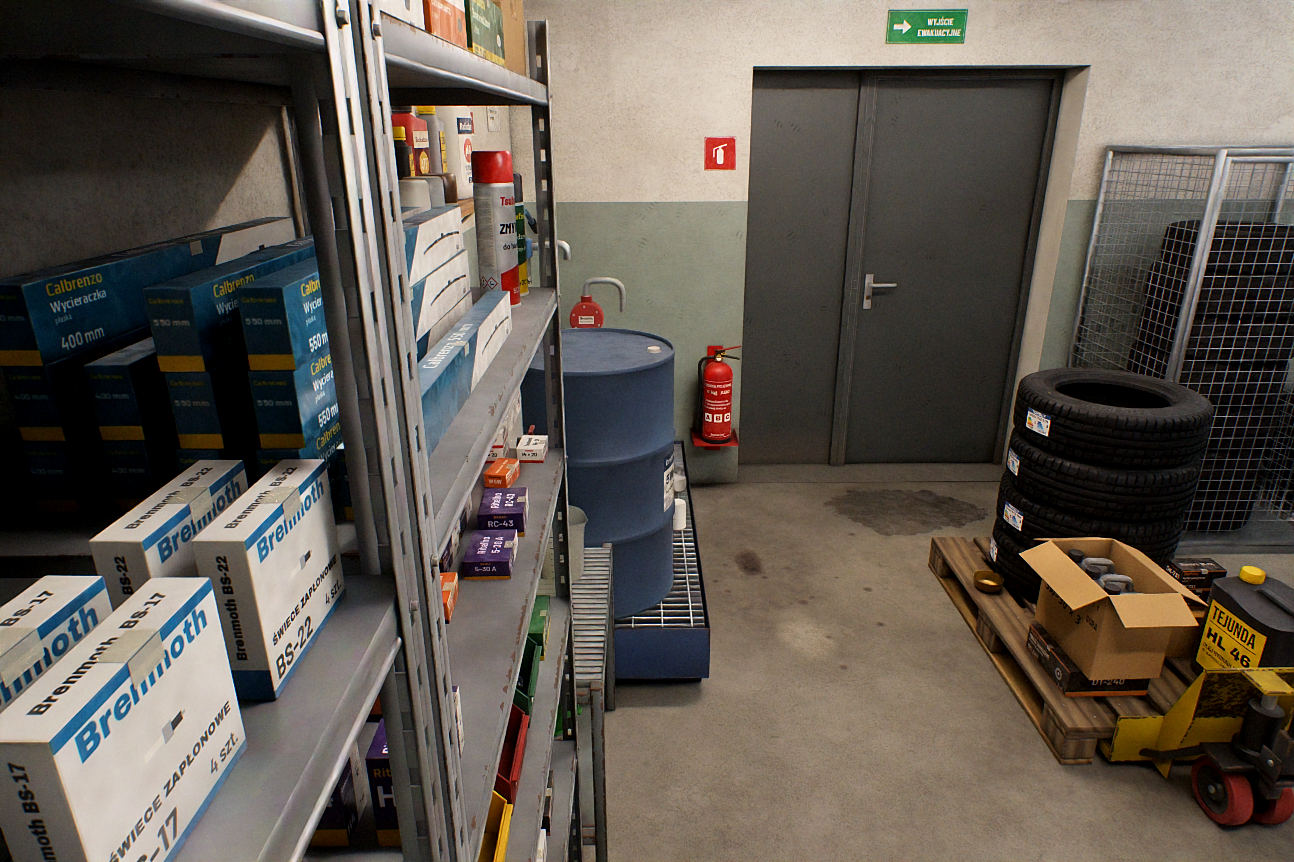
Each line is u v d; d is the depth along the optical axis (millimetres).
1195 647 2643
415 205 1155
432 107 1841
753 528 3926
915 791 2367
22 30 411
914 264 4271
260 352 553
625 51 3668
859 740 2565
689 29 3639
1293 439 4051
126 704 291
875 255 4253
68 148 852
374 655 460
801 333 4396
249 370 614
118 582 385
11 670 299
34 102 804
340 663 438
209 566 382
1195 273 3224
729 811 2301
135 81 915
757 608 3272
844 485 4394
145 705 302
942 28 3644
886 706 2716
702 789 2378
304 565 442
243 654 400
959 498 4235
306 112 430
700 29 3639
